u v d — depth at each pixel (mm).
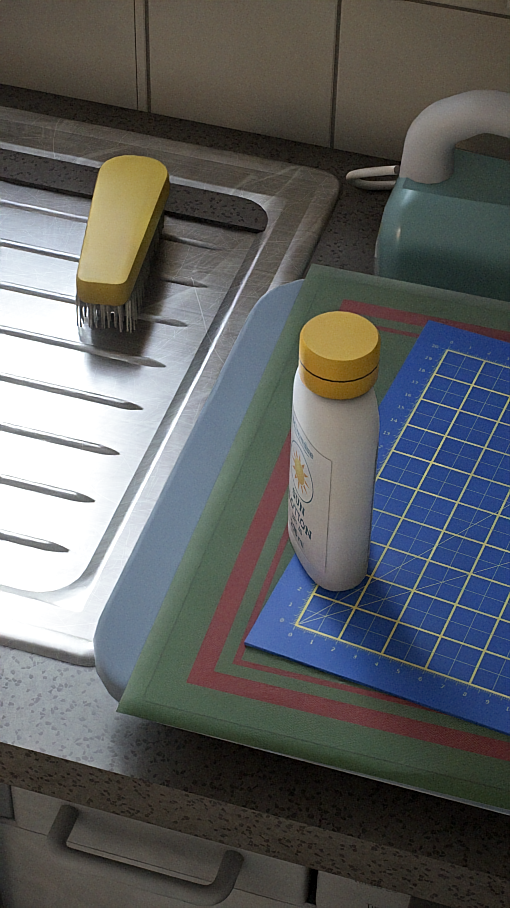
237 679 1027
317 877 1180
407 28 1380
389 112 1433
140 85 1487
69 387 1272
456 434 1164
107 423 1251
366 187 1427
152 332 1317
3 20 1484
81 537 1177
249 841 1051
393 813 1029
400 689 1021
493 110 1264
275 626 1051
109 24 1457
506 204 1297
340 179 1442
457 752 994
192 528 1107
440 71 1396
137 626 1053
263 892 1202
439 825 1024
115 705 1078
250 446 1157
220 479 1136
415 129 1295
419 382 1197
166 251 1382
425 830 1022
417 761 990
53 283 1353
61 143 1465
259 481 1135
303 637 1046
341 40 1403
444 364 1210
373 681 1024
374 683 1023
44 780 1072
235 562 1088
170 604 1064
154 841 1200
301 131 1470
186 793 1038
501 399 1187
